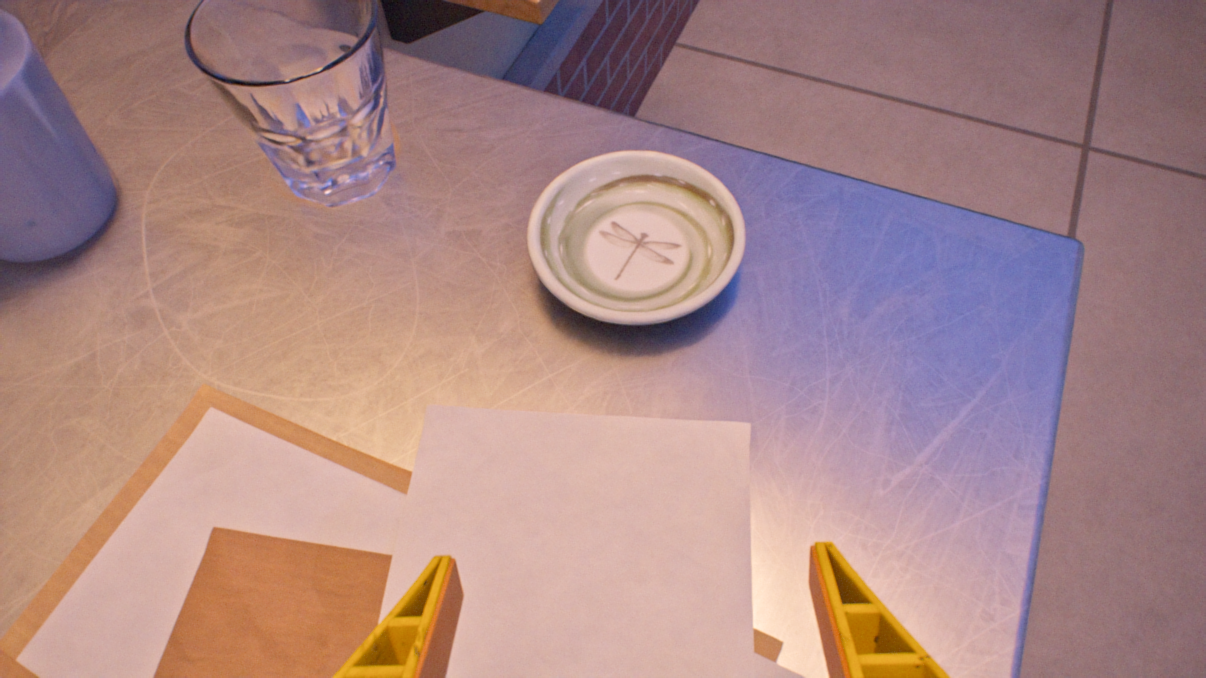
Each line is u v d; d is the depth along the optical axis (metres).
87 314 0.373
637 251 0.372
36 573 0.311
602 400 0.343
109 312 0.373
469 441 0.332
